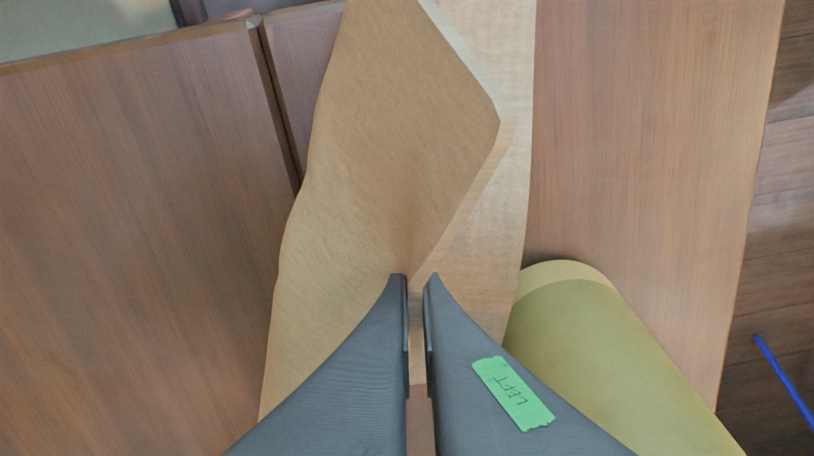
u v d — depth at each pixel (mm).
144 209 235
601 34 217
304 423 103
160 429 298
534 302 238
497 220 175
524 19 170
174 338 269
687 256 274
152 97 213
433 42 112
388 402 108
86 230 237
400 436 102
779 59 1047
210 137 223
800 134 1130
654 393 179
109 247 242
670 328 296
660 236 267
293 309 170
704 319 295
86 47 223
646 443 162
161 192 232
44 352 266
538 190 248
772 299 1343
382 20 127
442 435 102
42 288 249
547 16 212
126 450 303
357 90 143
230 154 227
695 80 230
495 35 170
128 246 243
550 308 229
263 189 236
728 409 1525
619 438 167
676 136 242
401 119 129
